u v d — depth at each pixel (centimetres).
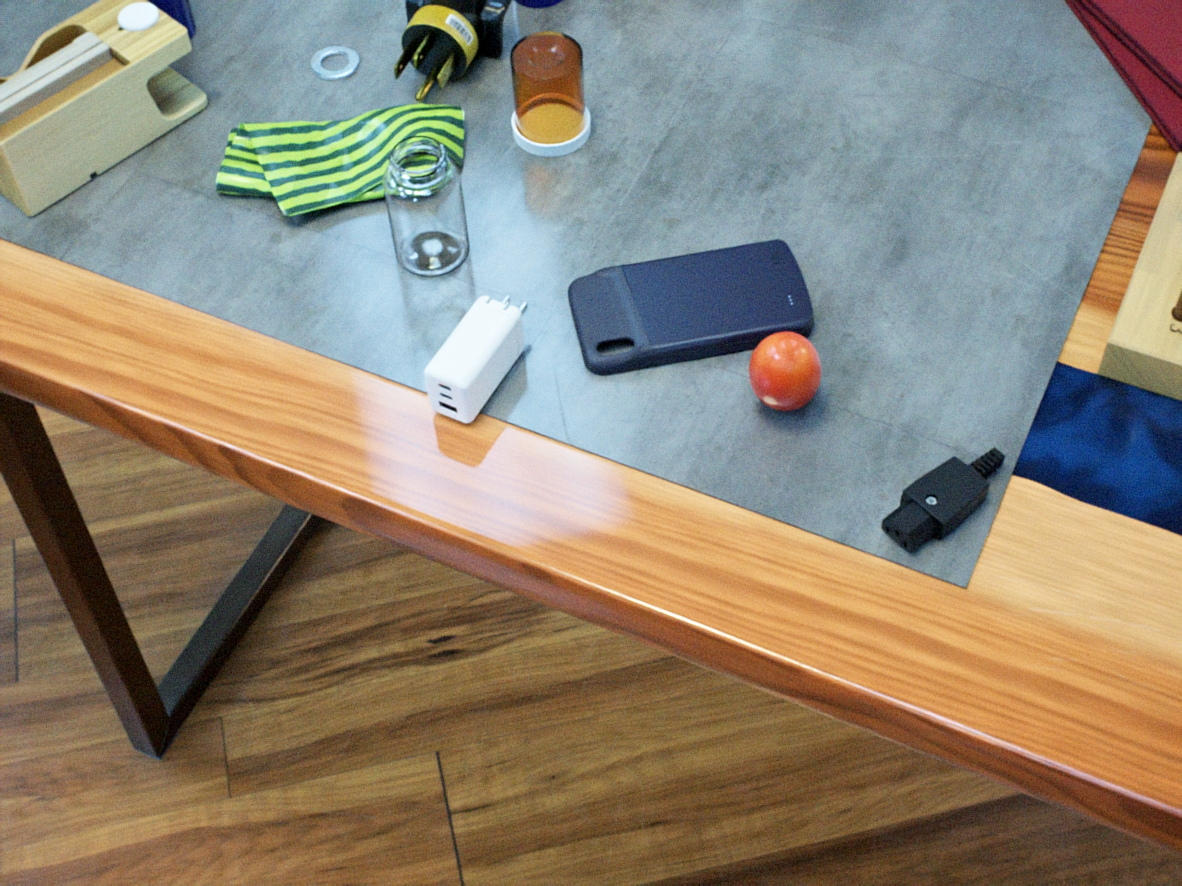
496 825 168.7
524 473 101.6
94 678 180.0
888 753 172.5
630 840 167.4
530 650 180.9
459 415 103.0
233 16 128.3
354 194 114.7
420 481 101.4
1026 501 99.5
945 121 119.3
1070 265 110.6
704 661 97.2
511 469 101.8
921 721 91.5
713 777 171.3
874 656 93.3
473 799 170.5
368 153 117.1
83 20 117.4
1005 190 114.9
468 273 111.4
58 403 109.3
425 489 101.0
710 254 109.7
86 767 173.7
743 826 168.0
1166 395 103.9
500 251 112.5
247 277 111.6
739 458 101.5
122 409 105.8
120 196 116.6
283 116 121.2
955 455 101.3
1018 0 127.3
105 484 195.8
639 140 118.8
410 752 173.8
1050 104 120.1
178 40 116.3
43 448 136.4
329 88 123.0
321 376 106.6
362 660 180.6
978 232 112.6
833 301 109.1
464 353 101.7
